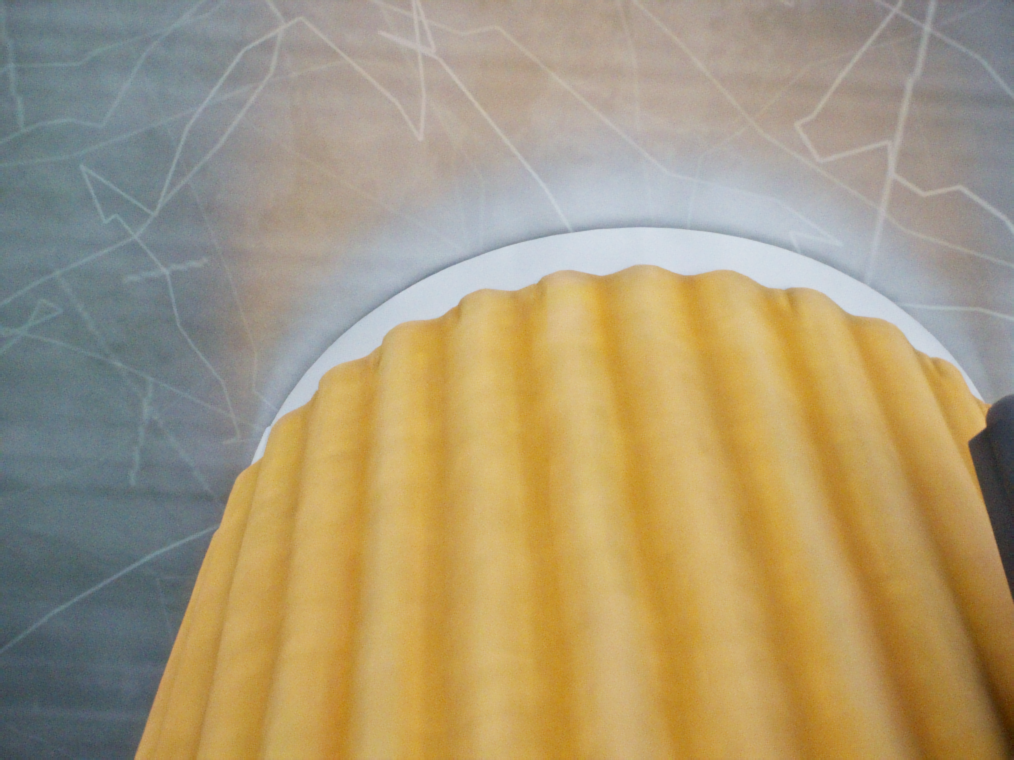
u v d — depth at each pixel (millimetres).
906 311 110
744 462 84
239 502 103
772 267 104
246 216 106
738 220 106
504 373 92
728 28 100
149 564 120
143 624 122
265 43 100
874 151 104
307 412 103
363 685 74
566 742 68
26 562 119
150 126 103
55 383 112
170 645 123
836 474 85
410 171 105
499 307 98
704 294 98
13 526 118
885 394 94
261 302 109
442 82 102
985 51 101
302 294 109
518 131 103
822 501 81
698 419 86
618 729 67
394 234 107
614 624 72
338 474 92
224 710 80
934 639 74
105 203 106
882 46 101
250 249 107
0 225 106
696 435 84
